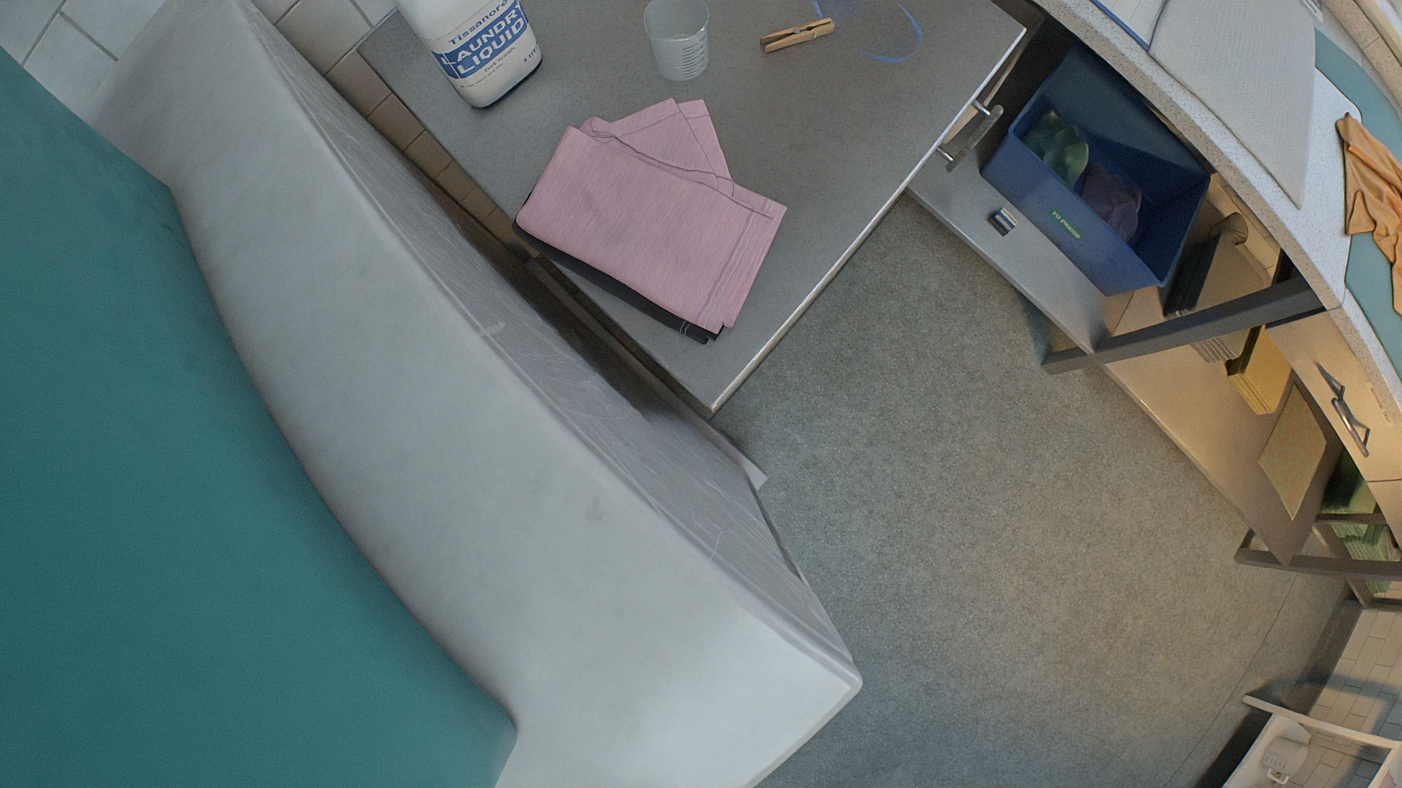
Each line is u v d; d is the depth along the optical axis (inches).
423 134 28.45
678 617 6.80
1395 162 19.83
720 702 6.43
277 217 8.28
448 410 7.51
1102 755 39.34
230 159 8.60
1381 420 19.02
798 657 6.65
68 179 4.66
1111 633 44.17
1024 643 44.48
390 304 7.92
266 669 3.35
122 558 2.63
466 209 36.65
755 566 9.08
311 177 8.50
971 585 46.52
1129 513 48.03
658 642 6.69
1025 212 46.01
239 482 5.26
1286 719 31.05
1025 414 51.25
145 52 9.53
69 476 2.53
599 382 16.11
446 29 15.50
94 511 2.63
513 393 7.63
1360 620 35.83
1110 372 43.18
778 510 48.75
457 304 8.47
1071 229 42.27
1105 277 42.73
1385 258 18.99
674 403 39.95
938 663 44.23
